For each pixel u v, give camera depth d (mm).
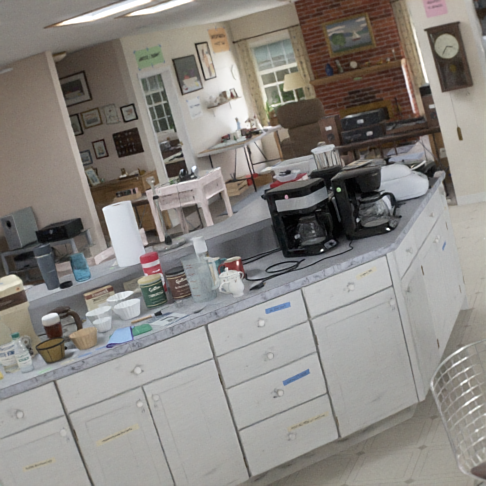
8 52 8329
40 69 9802
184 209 13062
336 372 4009
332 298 3967
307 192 4108
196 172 8215
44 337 4039
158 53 12217
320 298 3944
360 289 4018
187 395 3739
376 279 4046
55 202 10235
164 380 3697
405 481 3701
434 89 8305
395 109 13455
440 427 4108
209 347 3762
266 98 14918
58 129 9938
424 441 4017
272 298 3867
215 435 3805
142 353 3650
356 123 9303
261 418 3886
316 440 4004
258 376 3870
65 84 11763
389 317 4089
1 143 10283
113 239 4271
